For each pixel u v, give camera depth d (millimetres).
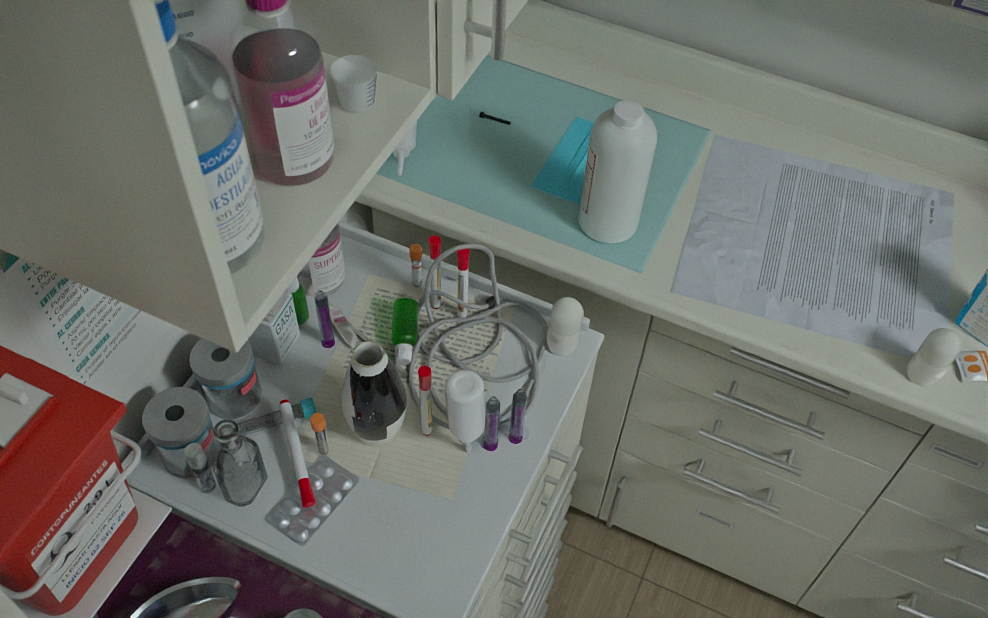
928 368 1260
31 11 549
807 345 1326
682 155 1539
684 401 1607
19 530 775
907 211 1484
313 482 1178
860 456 1511
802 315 1355
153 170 615
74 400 847
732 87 1591
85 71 568
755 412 1482
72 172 662
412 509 1169
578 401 1364
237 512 1158
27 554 813
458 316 1335
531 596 1382
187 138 594
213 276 682
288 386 1266
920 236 1454
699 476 1687
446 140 1539
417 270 1337
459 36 895
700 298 1367
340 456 1207
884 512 1589
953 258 1431
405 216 1461
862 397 1411
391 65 926
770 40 1539
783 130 1584
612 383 1659
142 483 1155
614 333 1556
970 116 1485
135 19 514
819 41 1504
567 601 1978
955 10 1223
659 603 1983
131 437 1203
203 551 1075
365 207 1615
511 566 1342
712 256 1414
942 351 1232
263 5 718
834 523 1674
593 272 1388
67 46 558
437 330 1319
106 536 932
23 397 832
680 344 1504
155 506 1003
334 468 1197
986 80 1433
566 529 2073
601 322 1550
